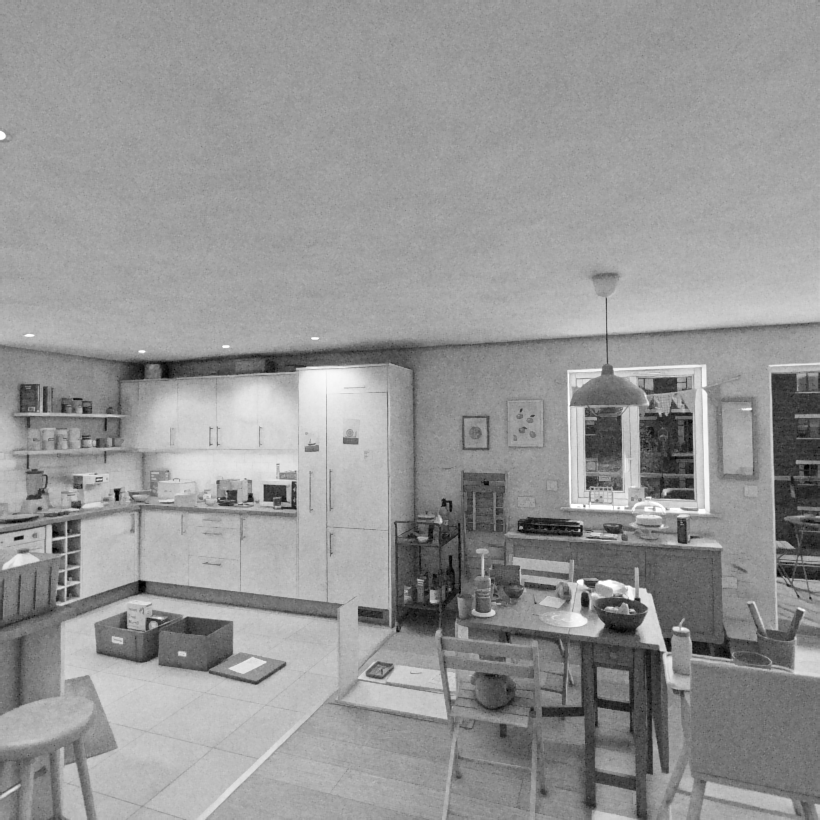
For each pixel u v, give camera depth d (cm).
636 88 118.1
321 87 116.9
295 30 100.1
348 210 183.1
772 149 144.7
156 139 137.3
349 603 332.7
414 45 104.3
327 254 229.2
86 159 147.2
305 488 468.3
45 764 220.6
